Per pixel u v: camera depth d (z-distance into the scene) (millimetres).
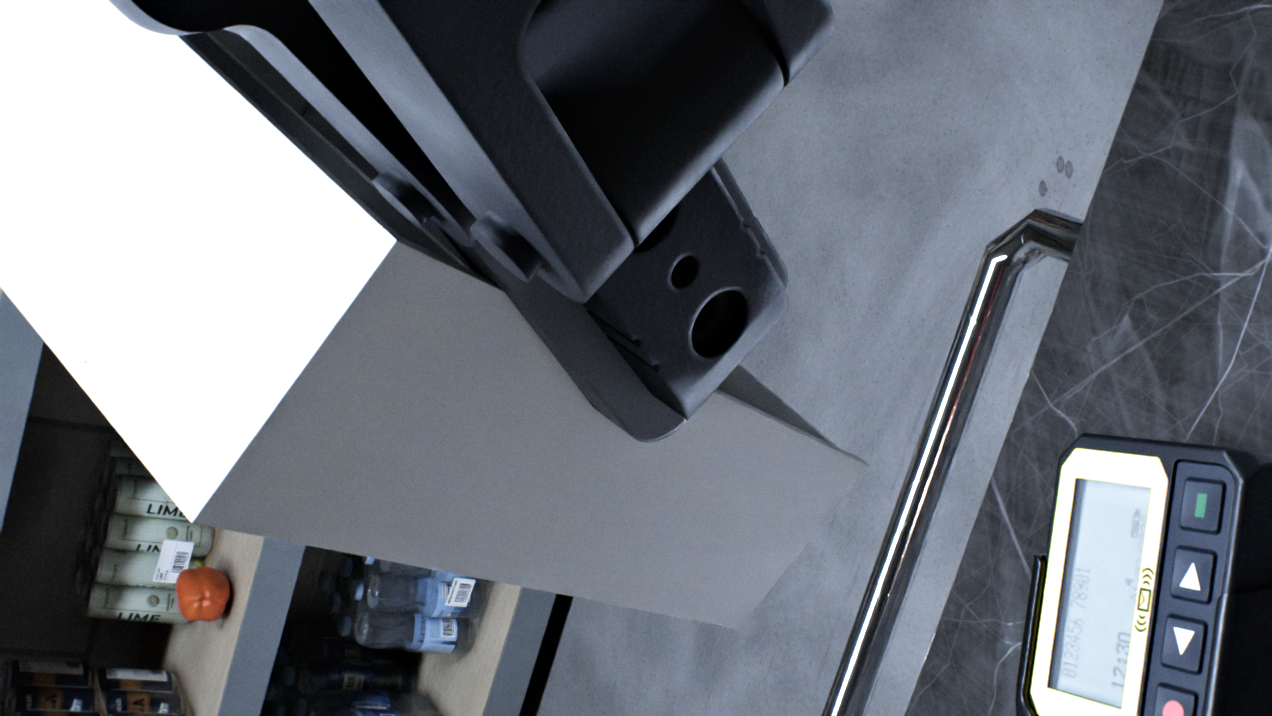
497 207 96
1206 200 383
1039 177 1730
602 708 2346
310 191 124
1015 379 1712
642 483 166
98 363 131
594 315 135
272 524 129
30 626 2570
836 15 2111
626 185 96
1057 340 419
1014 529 421
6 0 148
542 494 154
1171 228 391
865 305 1958
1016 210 1753
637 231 98
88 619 2609
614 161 95
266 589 2207
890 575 491
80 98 140
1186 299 384
